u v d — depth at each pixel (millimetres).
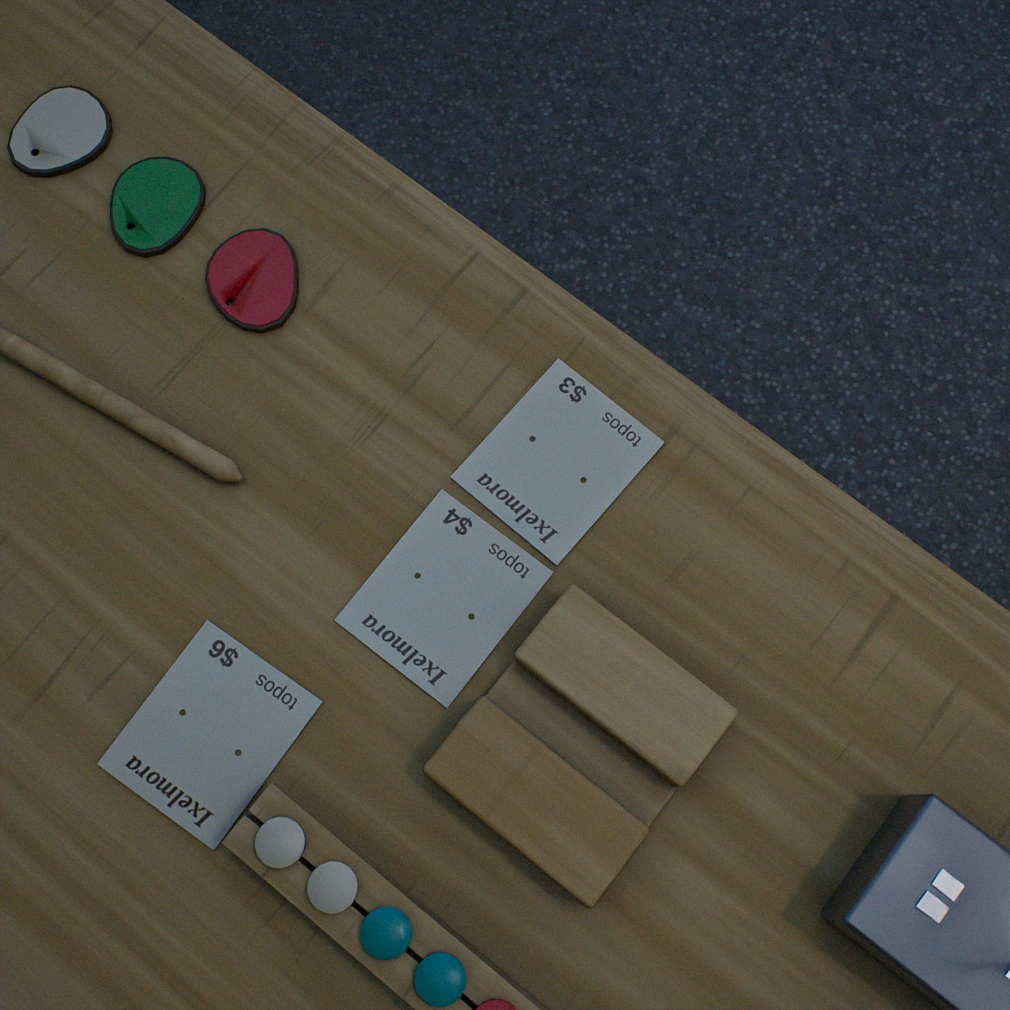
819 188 1315
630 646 391
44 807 397
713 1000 381
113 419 430
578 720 399
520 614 411
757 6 1372
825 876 390
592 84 1348
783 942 385
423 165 1324
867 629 410
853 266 1292
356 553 417
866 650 408
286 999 382
